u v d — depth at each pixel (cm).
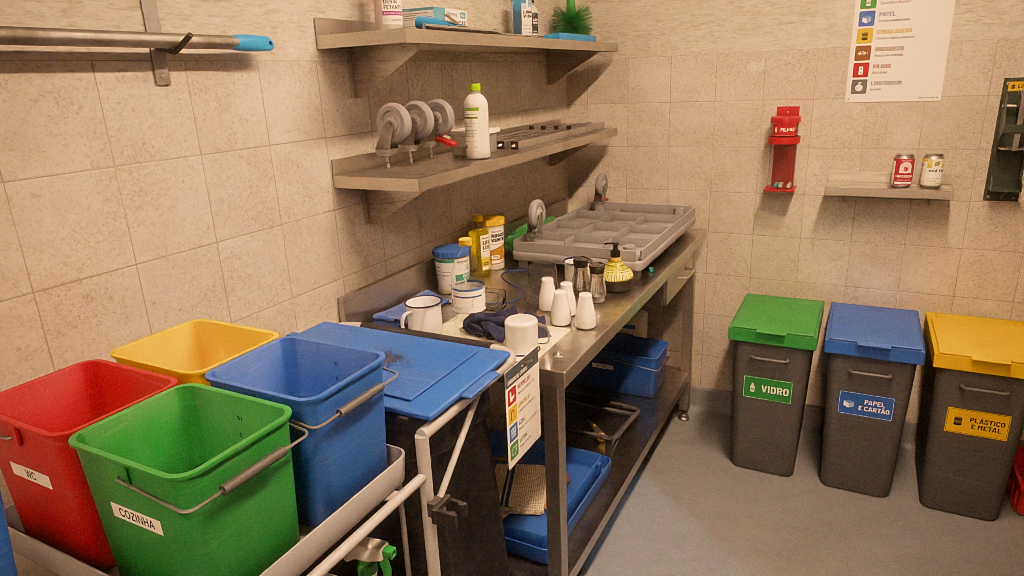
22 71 103.2
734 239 275.7
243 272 145.1
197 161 132.1
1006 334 222.3
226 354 116.5
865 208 250.1
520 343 155.1
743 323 241.6
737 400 249.9
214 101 134.1
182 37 120.0
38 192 107.1
